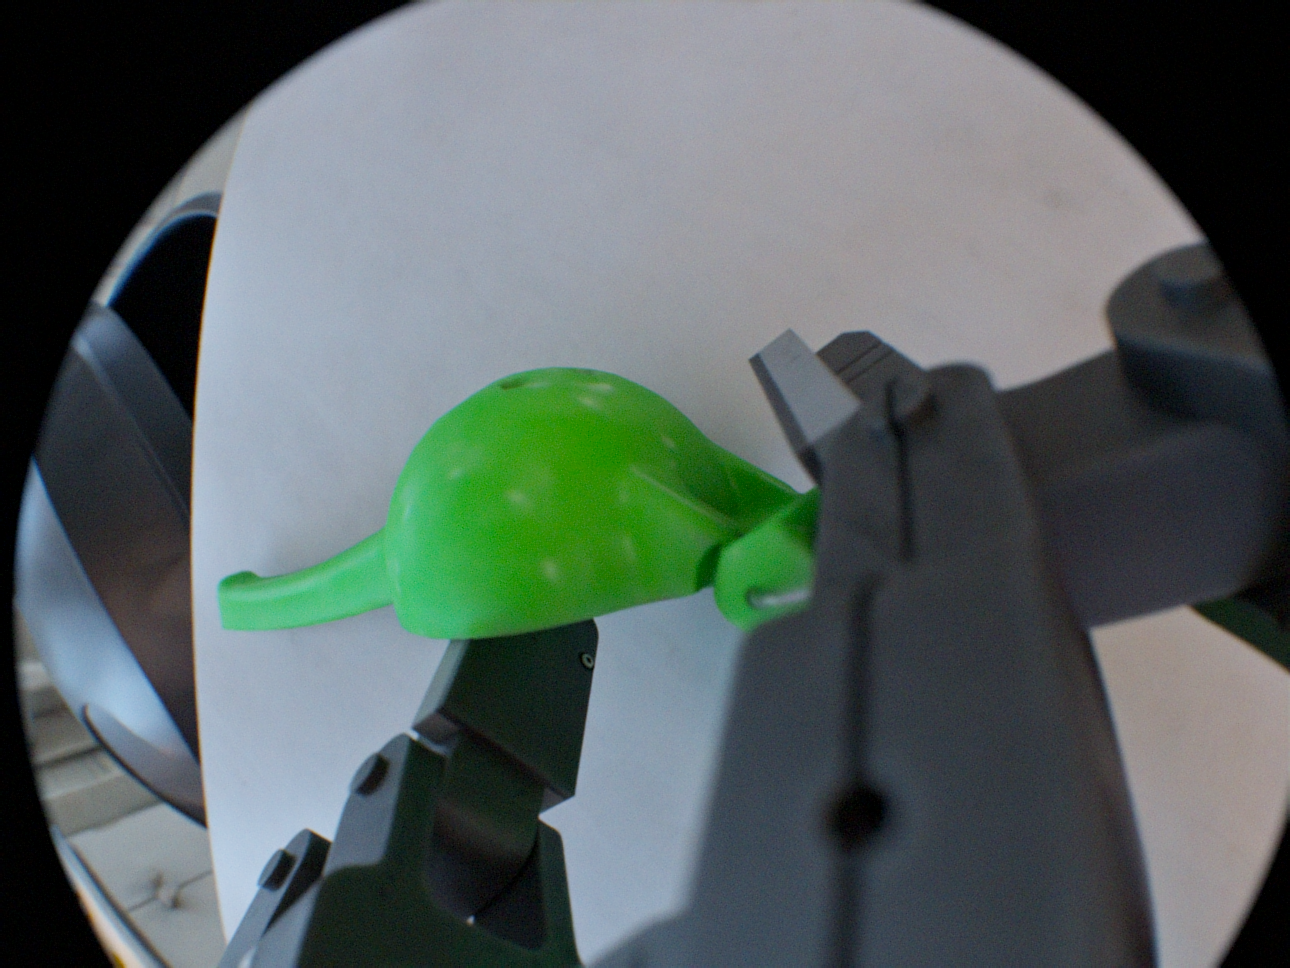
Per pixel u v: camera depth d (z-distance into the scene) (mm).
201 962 772
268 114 163
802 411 52
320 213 155
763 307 112
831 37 98
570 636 94
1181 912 95
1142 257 85
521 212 129
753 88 105
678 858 136
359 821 56
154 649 301
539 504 70
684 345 119
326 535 169
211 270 181
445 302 141
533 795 71
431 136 137
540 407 75
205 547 198
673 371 121
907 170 97
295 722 188
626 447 74
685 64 110
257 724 199
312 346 162
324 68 150
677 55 110
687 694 129
